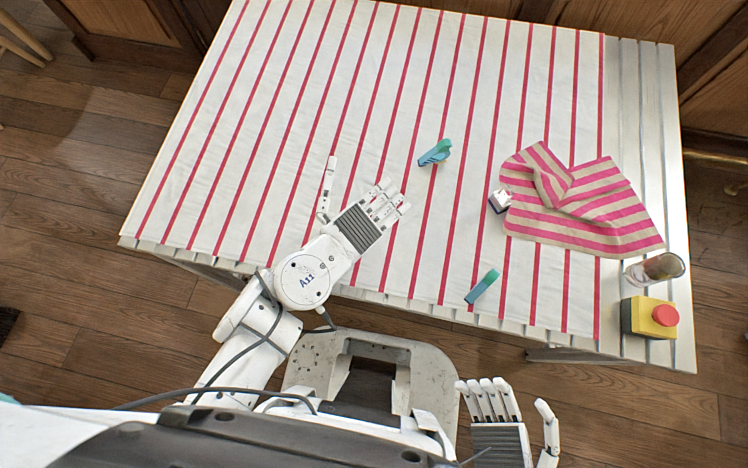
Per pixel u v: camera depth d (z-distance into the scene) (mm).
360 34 968
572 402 1328
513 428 514
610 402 1325
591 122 857
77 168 1715
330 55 945
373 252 760
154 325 1457
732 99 1347
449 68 922
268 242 773
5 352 1435
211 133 871
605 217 773
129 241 782
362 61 936
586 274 734
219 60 948
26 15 2068
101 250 1572
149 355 1418
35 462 89
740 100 1343
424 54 939
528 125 858
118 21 1657
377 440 137
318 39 965
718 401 1318
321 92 905
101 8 1605
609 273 735
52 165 1724
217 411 131
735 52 1195
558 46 938
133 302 1491
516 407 526
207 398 408
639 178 805
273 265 755
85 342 1441
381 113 879
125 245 779
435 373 1021
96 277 1531
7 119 1822
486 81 905
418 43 952
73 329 1459
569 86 894
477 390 535
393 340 1056
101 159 1729
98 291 1510
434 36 959
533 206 786
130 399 1366
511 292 725
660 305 635
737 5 1066
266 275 487
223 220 793
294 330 487
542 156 827
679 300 713
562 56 926
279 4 1012
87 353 1426
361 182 817
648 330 644
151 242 780
